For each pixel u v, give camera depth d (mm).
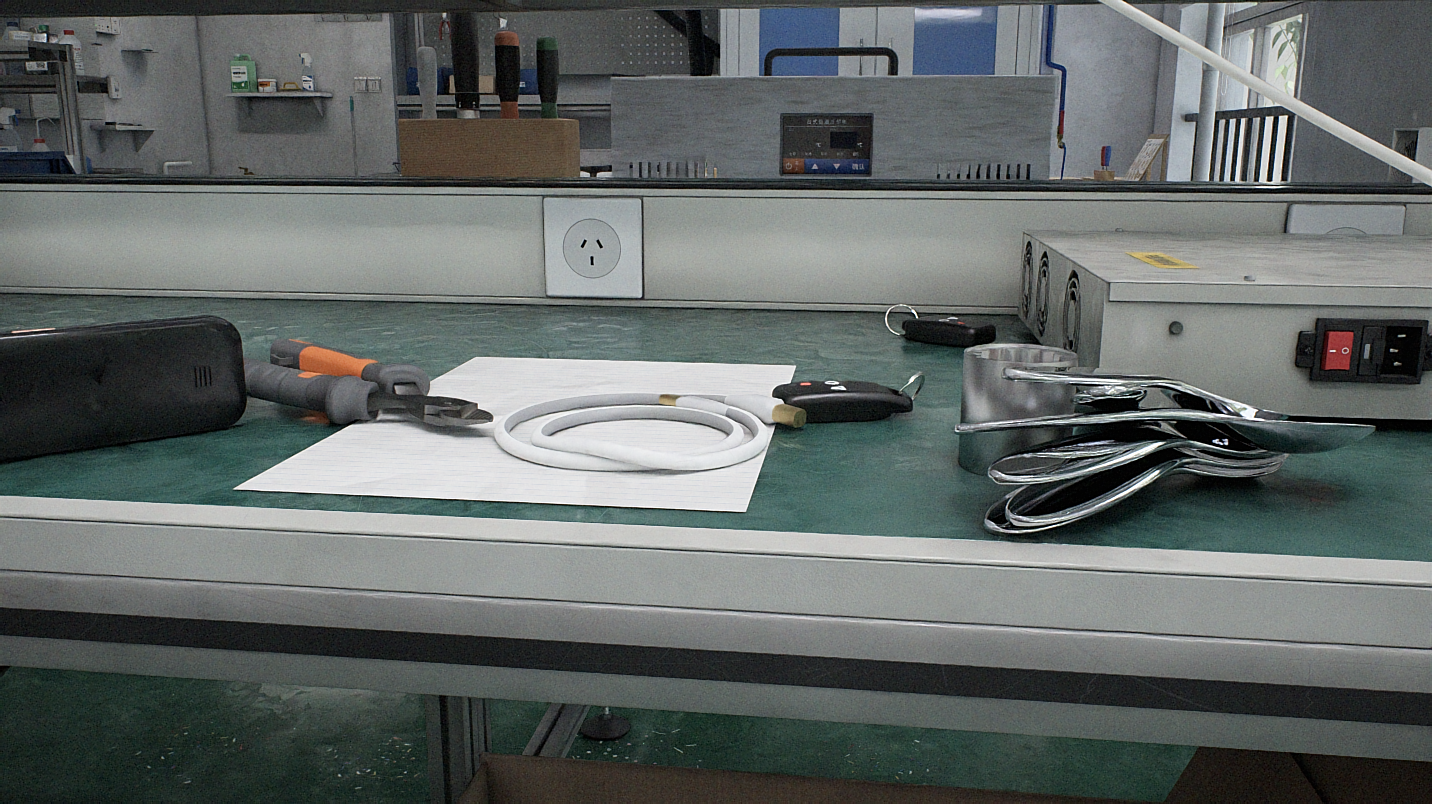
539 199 980
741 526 427
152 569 438
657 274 980
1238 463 490
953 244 942
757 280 970
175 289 1043
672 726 1894
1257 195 902
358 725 1895
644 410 584
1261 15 5940
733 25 4303
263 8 1292
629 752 1813
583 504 450
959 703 404
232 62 7858
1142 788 1716
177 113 7754
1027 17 4161
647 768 1005
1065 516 410
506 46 1351
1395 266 634
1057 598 393
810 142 1325
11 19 6082
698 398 591
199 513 441
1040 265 793
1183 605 388
